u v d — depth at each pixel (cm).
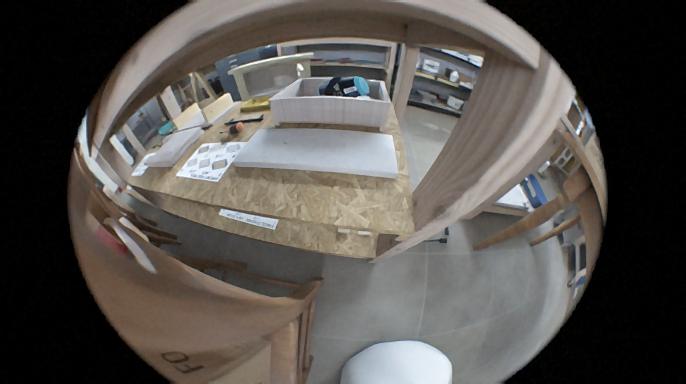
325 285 59.5
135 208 76.5
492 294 48.2
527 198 66.9
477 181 11.4
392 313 51.4
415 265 63.3
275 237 54.4
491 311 42.0
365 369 24.6
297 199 28.0
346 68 162.1
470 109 11.2
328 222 25.6
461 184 14.0
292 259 65.7
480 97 9.1
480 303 47.0
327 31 27.2
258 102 55.3
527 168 32.5
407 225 25.2
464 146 13.4
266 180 30.5
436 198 19.3
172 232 68.6
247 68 78.9
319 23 24.1
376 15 16.4
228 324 5.3
